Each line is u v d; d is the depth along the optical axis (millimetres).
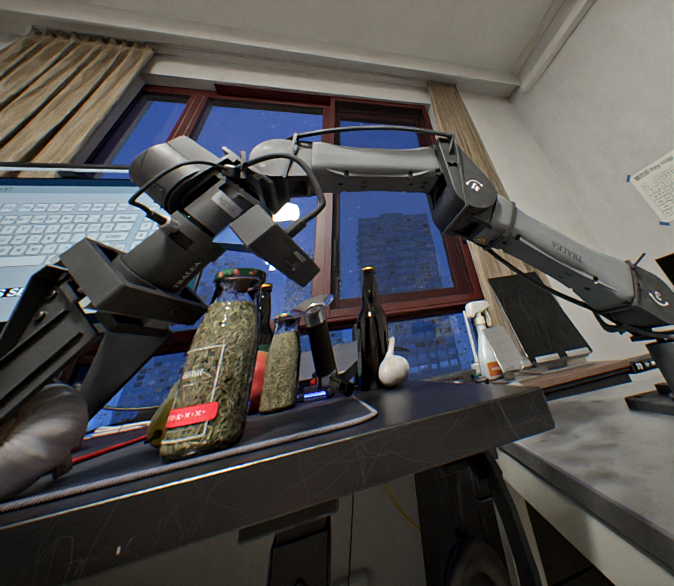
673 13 1241
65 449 169
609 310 332
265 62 1790
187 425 177
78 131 1120
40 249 640
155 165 260
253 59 1761
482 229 338
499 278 836
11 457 153
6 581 115
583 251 337
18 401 160
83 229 687
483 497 417
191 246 235
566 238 343
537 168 1852
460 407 192
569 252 329
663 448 226
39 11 1355
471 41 2022
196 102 1564
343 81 1933
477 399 210
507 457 328
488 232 335
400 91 2032
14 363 174
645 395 345
